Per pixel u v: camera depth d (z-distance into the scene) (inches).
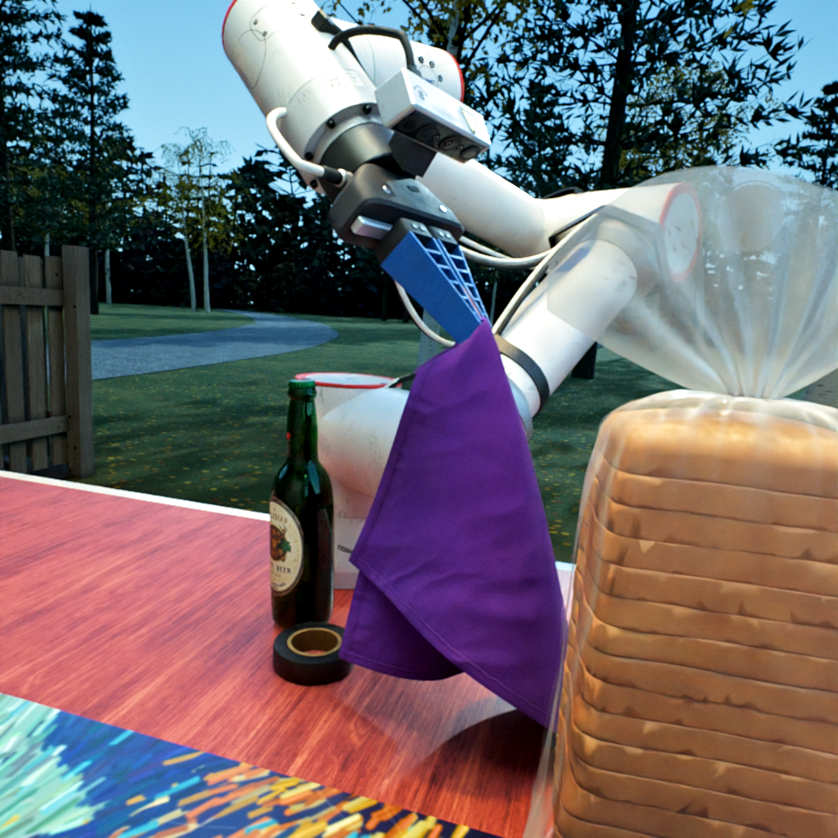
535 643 15.17
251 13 17.46
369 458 22.95
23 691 17.85
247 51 17.59
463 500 15.23
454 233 17.78
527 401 23.94
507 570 15.00
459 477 15.30
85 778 14.67
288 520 21.11
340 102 16.18
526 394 24.03
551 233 32.30
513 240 32.12
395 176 16.44
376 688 19.05
